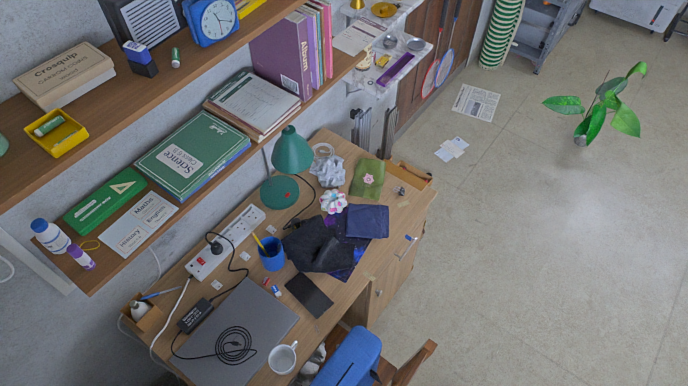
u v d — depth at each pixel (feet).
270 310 4.563
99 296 4.298
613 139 9.383
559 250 7.837
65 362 4.369
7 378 3.863
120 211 3.510
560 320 7.104
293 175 5.670
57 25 2.771
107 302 4.435
